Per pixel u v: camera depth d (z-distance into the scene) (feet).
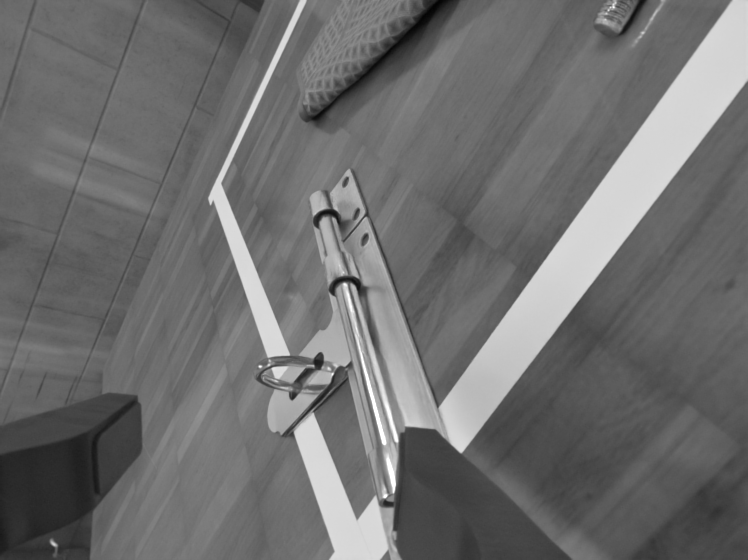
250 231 1.187
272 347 0.914
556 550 0.278
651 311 0.395
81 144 4.286
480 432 0.493
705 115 0.404
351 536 0.599
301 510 0.698
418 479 0.336
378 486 0.507
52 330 4.975
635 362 0.393
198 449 1.062
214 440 1.008
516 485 0.445
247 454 0.876
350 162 0.877
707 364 0.353
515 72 0.600
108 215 4.661
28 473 0.336
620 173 0.450
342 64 0.906
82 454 0.359
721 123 0.392
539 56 0.575
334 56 0.949
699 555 0.326
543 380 0.454
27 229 4.436
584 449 0.406
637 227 0.423
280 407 0.801
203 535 0.925
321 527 0.652
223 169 1.537
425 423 0.547
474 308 0.546
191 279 1.478
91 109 4.190
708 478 0.334
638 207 0.427
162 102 4.385
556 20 0.570
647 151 0.435
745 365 0.336
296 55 1.285
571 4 0.558
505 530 0.291
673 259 0.392
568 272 0.464
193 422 1.131
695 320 0.368
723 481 0.327
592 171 0.475
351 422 0.664
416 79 0.778
